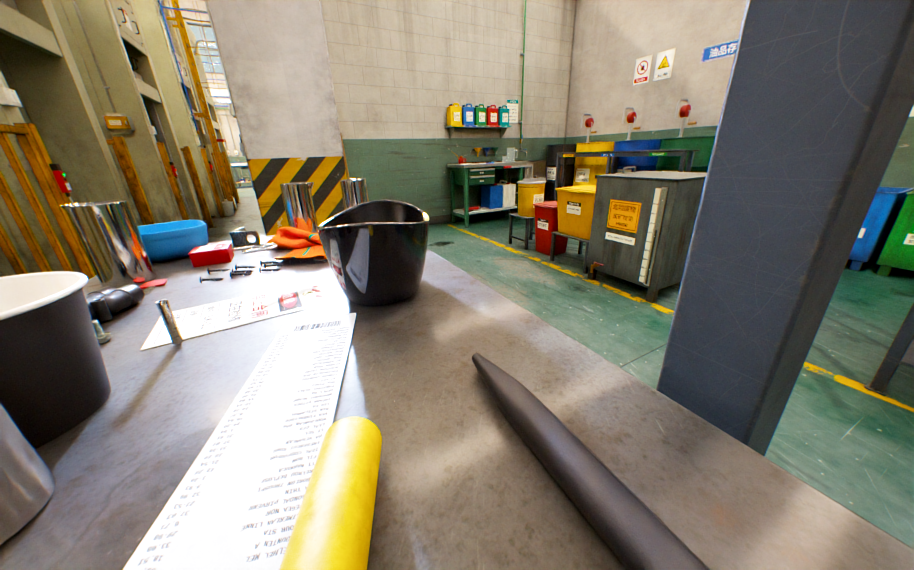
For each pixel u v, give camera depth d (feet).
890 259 8.082
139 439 0.554
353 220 1.220
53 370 0.545
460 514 0.422
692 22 12.211
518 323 0.888
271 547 0.388
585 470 0.410
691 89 12.654
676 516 0.411
